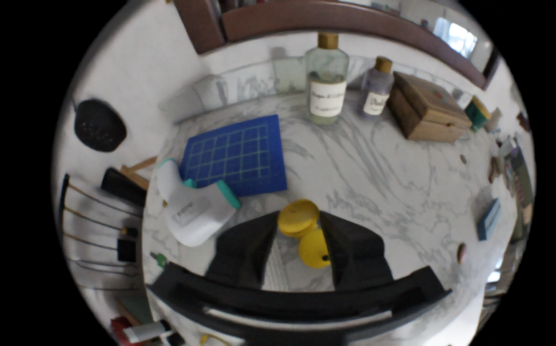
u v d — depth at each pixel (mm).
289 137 199
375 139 187
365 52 185
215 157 195
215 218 129
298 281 125
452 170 151
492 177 112
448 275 89
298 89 241
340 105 173
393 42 149
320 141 192
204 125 236
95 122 92
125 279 256
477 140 169
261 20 114
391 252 125
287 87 235
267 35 157
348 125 201
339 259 92
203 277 50
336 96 153
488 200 107
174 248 145
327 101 159
